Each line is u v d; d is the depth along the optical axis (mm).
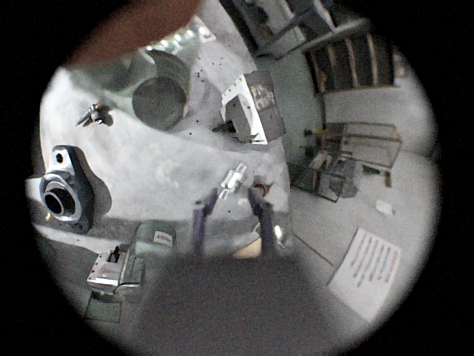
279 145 206
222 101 119
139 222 111
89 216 61
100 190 73
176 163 120
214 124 128
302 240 1023
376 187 882
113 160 76
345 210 1026
